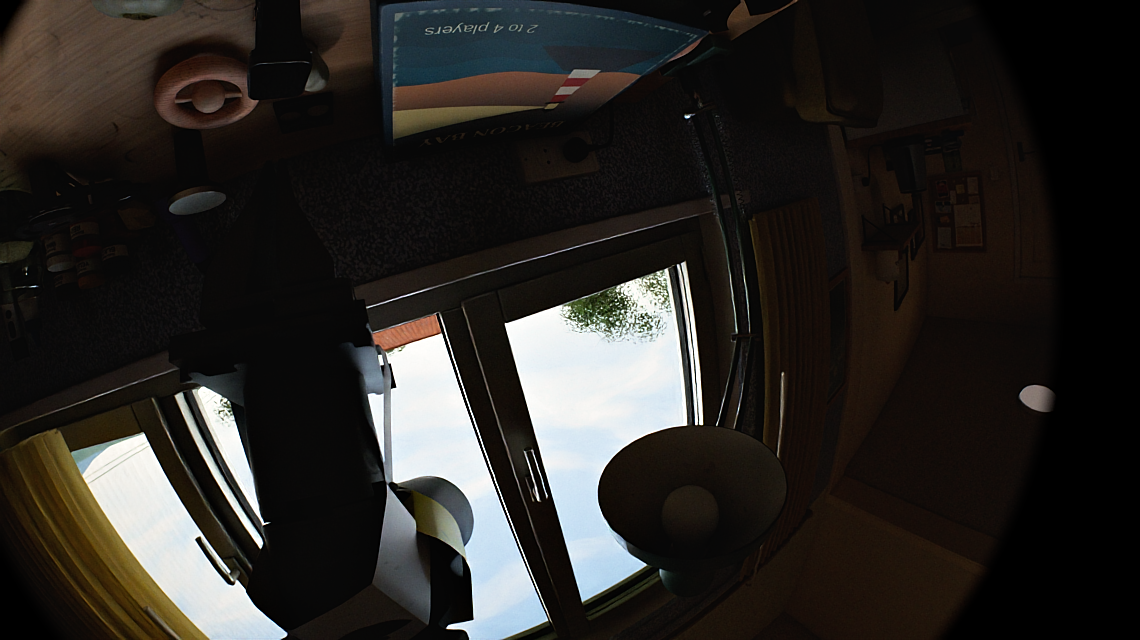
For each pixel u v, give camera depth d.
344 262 0.426
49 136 0.103
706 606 0.785
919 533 0.520
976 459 0.530
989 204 0.913
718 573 0.765
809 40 0.355
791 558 0.988
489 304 0.543
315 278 0.108
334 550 0.083
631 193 0.545
